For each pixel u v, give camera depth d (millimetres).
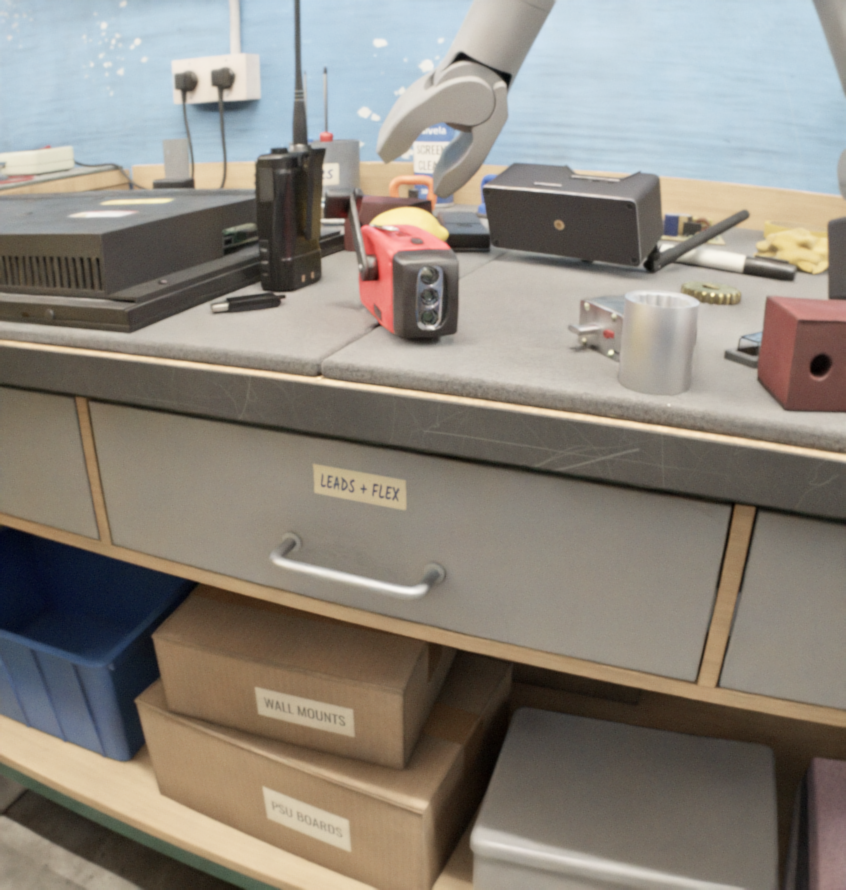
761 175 1028
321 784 745
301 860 815
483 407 440
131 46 1312
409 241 504
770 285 694
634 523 484
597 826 700
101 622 1197
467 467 514
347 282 675
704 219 924
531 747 799
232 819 843
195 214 634
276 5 1189
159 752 853
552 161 1134
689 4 973
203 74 1239
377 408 466
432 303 492
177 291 582
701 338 526
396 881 760
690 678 510
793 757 929
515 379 446
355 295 630
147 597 1142
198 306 608
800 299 420
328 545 582
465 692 851
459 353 489
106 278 553
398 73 1165
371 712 724
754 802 712
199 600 830
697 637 497
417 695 754
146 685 952
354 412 473
